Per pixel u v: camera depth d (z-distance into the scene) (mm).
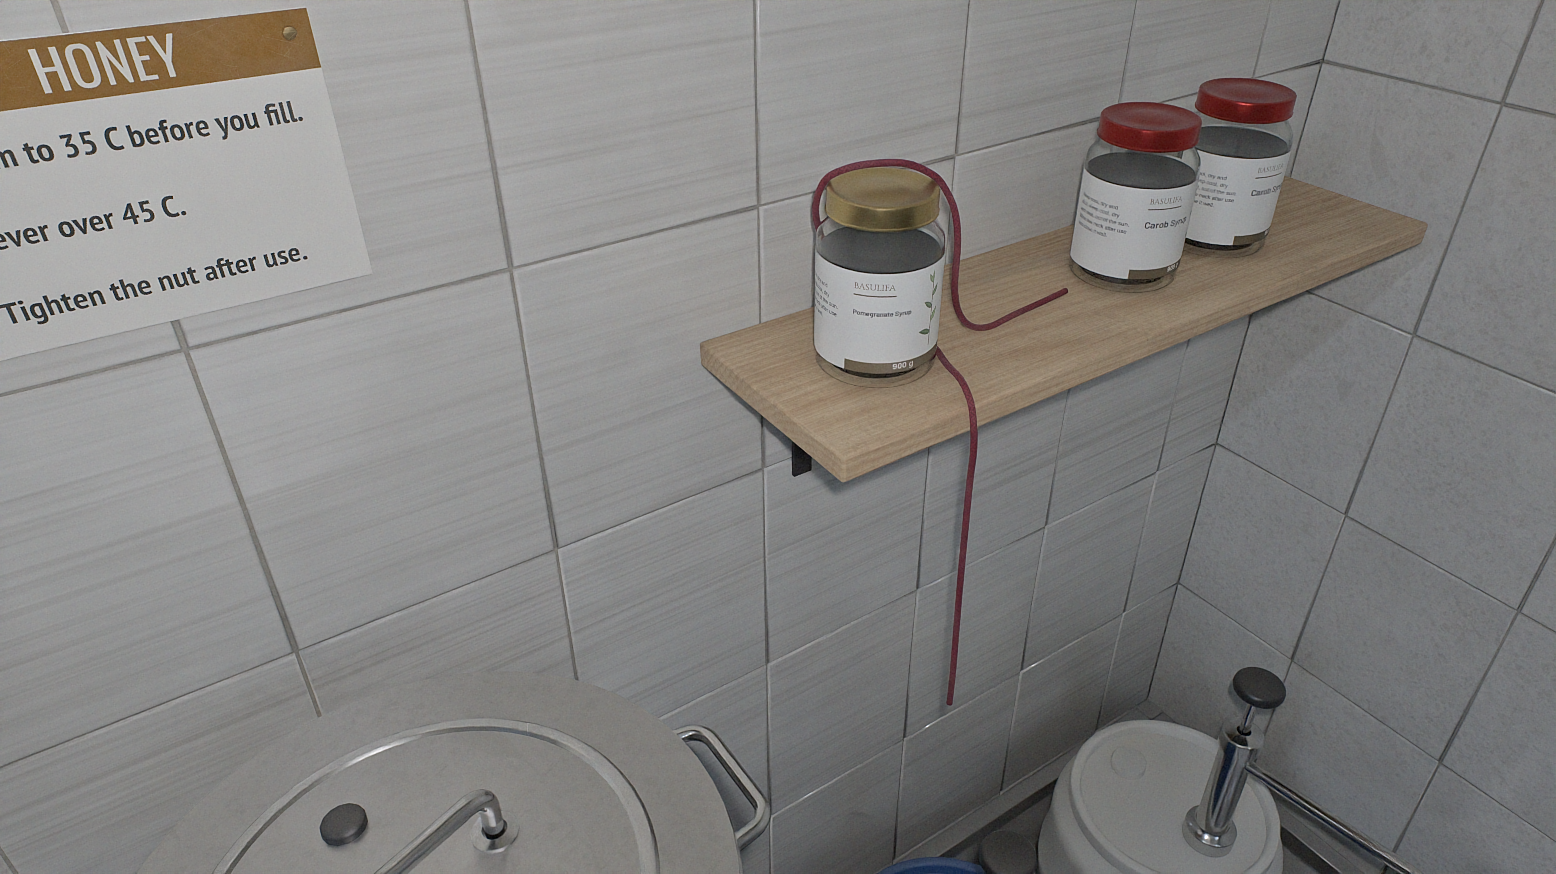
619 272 784
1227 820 1273
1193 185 880
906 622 1223
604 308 791
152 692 731
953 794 1497
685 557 965
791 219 852
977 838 1449
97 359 614
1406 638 1304
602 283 780
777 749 1195
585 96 705
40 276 577
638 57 714
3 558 637
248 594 737
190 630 725
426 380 737
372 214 663
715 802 606
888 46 826
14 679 674
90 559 665
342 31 606
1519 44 1009
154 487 666
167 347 632
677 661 1026
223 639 742
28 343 589
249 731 789
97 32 542
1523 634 1184
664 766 625
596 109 714
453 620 848
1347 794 1455
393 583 799
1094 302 908
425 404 745
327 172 633
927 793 1451
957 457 1130
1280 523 1403
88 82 549
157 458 659
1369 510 1290
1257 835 1320
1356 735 1412
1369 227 1038
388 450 745
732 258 837
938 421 757
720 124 773
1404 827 1397
